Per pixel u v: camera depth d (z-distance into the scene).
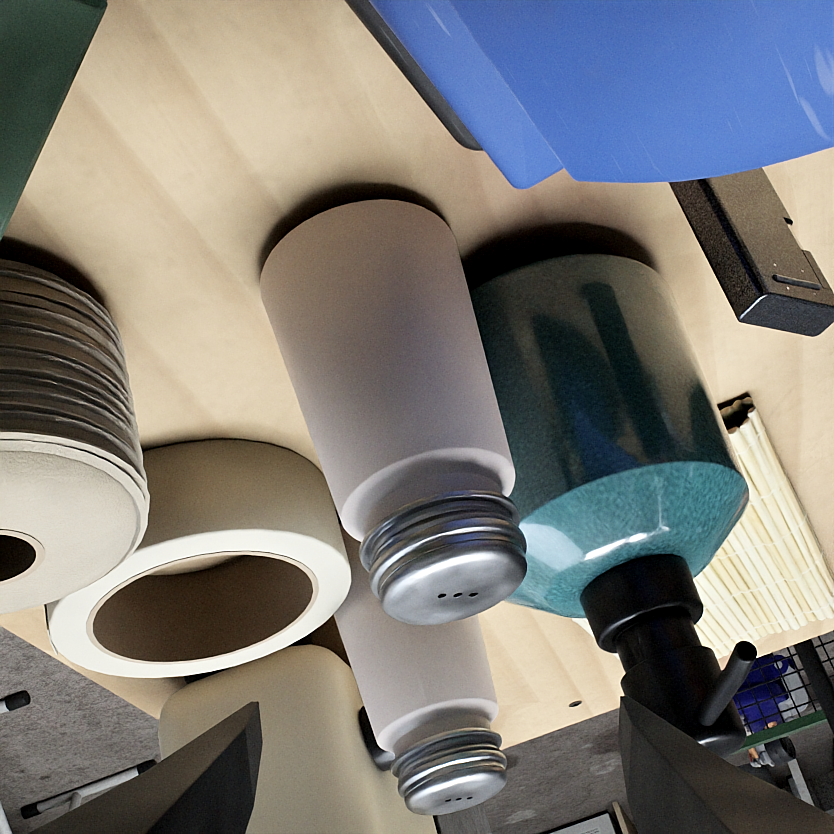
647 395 0.345
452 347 0.318
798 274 0.316
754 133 0.264
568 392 0.345
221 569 0.488
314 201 0.339
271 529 0.405
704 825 0.192
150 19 0.280
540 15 0.240
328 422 0.315
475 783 0.430
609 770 3.996
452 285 0.334
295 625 0.466
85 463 0.300
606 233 0.383
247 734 0.233
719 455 0.346
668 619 0.340
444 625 0.451
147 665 0.461
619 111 0.264
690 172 0.280
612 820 4.406
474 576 0.298
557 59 0.252
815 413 0.513
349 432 0.309
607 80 0.254
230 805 0.224
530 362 0.352
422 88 0.295
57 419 0.296
